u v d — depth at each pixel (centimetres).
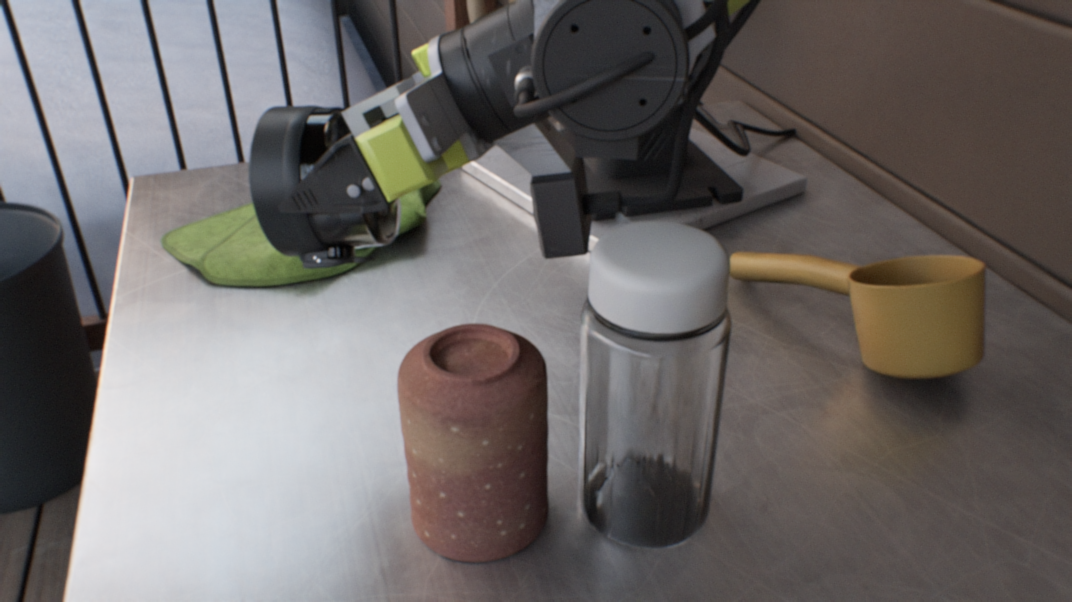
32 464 166.8
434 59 40.9
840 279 56.1
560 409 52.3
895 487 46.7
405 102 35.6
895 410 51.9
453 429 38.5
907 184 73.2
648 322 36.8
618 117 33.5
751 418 51.5
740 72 95.0
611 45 32.3
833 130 81.1
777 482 47.1
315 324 60.2
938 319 49.9
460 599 41.0
